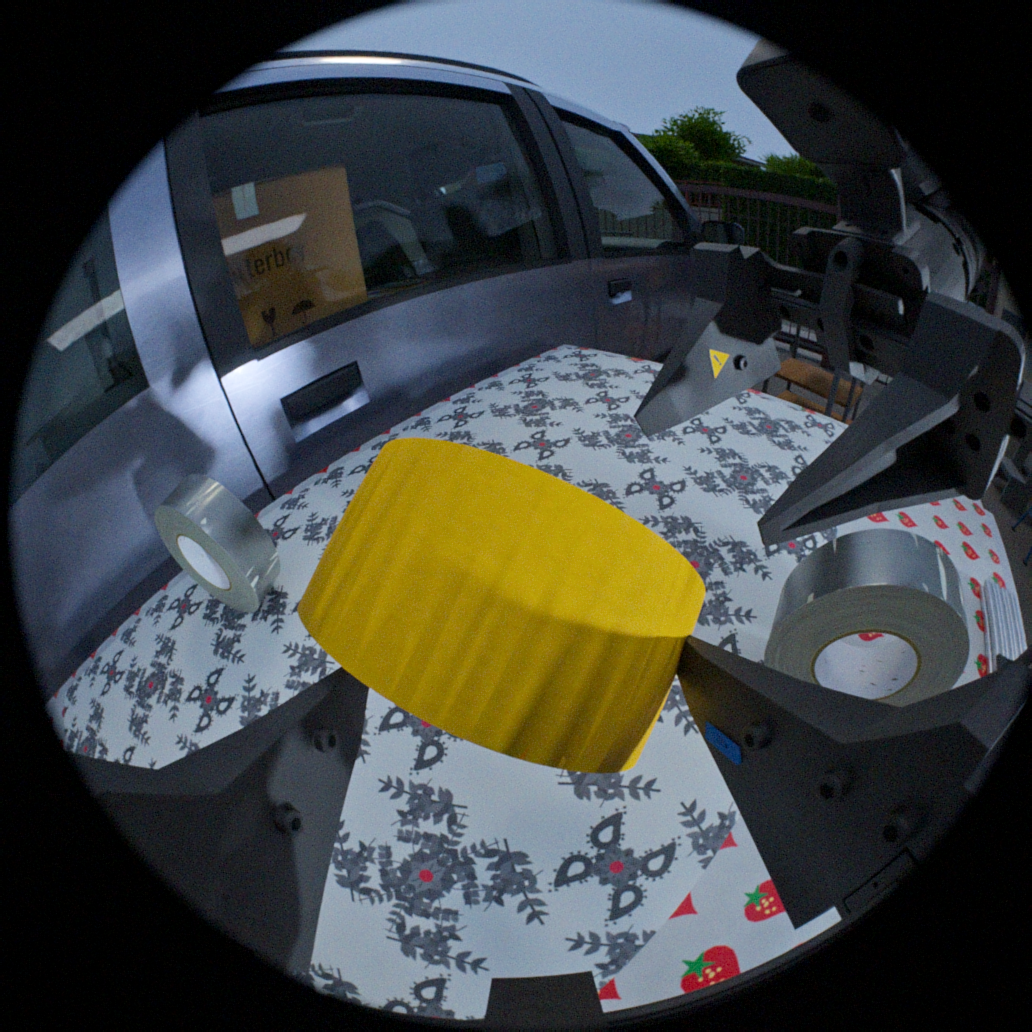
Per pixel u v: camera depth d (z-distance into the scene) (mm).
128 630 283
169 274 291
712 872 138
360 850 160
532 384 645
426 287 624
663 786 188
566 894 141
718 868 139
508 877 152
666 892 133
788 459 429
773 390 2610
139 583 371
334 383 557
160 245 260
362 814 180
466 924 126
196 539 242
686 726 217
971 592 224
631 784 193
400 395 675
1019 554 993
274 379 481
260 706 237
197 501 236
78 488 260
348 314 535
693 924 113
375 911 127
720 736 69
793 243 95
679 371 122
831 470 69
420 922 125
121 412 298
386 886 142
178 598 327
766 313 124
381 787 197
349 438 625
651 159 1071
